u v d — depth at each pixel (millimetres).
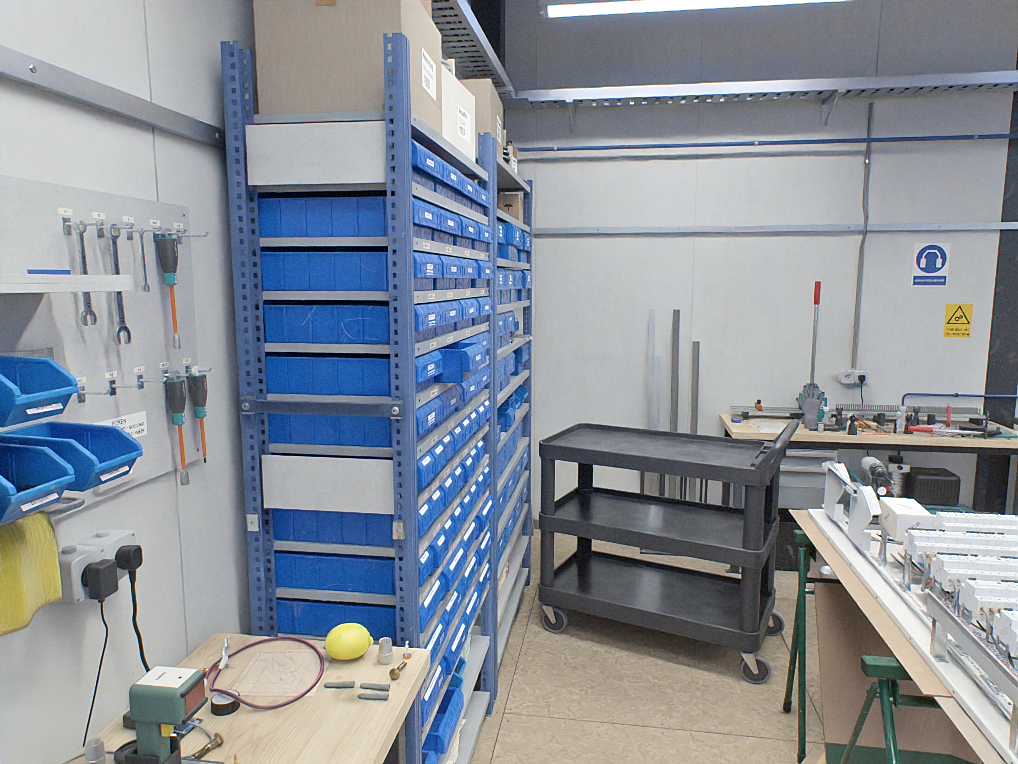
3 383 869
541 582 3365
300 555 1735
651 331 4496
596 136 4399
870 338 4318
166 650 1464
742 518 3349
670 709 2792
